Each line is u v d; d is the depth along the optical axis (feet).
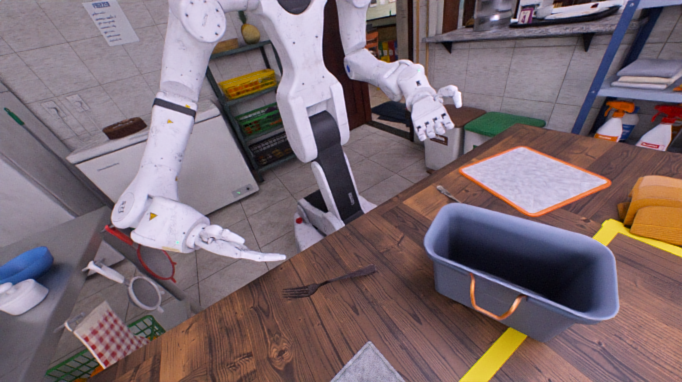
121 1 5.739
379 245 1.799
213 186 6.833
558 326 0.979
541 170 2.092
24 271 1.889
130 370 1.418
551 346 1.121
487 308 1.215
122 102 6.540
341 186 3.083
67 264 2.093
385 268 1.631
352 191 3.202
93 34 5.741
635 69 2.997
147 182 1.665
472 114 5.463
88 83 6.054
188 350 1.445
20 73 5.438
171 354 1.446
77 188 5.854
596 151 2.170
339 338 1.332
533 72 4.593
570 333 1.146
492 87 5.354
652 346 1.052
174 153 1.889
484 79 5.421
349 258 1.757
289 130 2.731
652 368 0.998
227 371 1.310
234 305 1.632
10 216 4.729
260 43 6.456
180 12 1.581
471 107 5.837
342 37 2.749
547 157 2.218
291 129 2.654
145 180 1.672
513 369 1.082
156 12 6.120
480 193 2.031
